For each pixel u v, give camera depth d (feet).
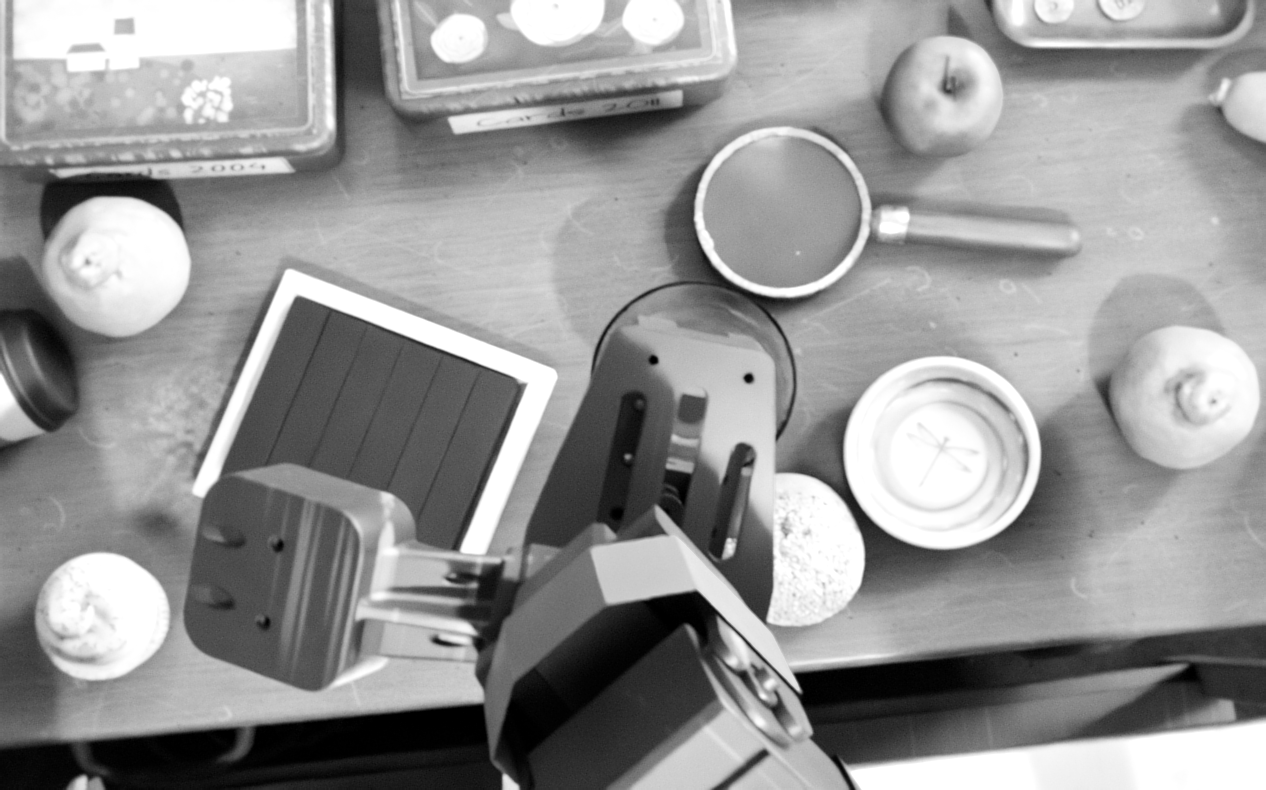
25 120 2.904
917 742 4.949
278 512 1.398
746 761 1.136
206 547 1.428
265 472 1.438
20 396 2.821
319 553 1.387
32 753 5.482
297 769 5.025
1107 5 3.044
